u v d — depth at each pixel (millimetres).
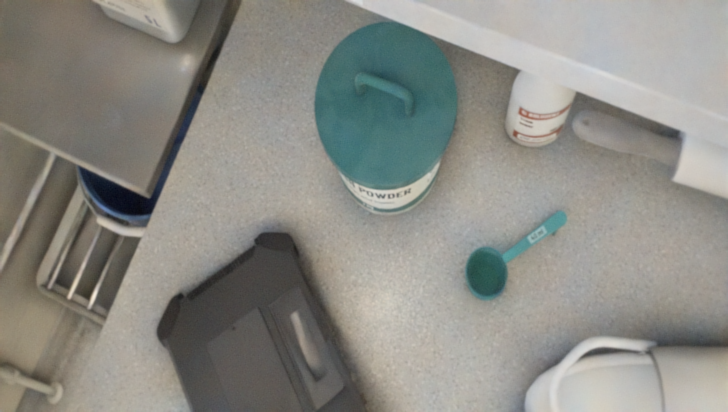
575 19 434
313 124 919
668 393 697
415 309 838
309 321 805
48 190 1584
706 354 734
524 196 868
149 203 1601
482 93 912
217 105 938
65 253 1589
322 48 950
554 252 845
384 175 759
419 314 836
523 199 867
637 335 810
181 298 829
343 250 866
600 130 846
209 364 801
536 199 865
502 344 819
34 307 1655
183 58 962
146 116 941
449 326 829
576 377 776
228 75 949
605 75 423
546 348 814
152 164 921
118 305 870
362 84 772
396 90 750
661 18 429
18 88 968
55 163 1582
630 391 767
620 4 434
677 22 427
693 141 816
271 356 797
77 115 950
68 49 980
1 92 968
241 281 825
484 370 812
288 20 966
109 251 1799
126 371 846
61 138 942
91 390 843
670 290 822
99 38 981
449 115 772
